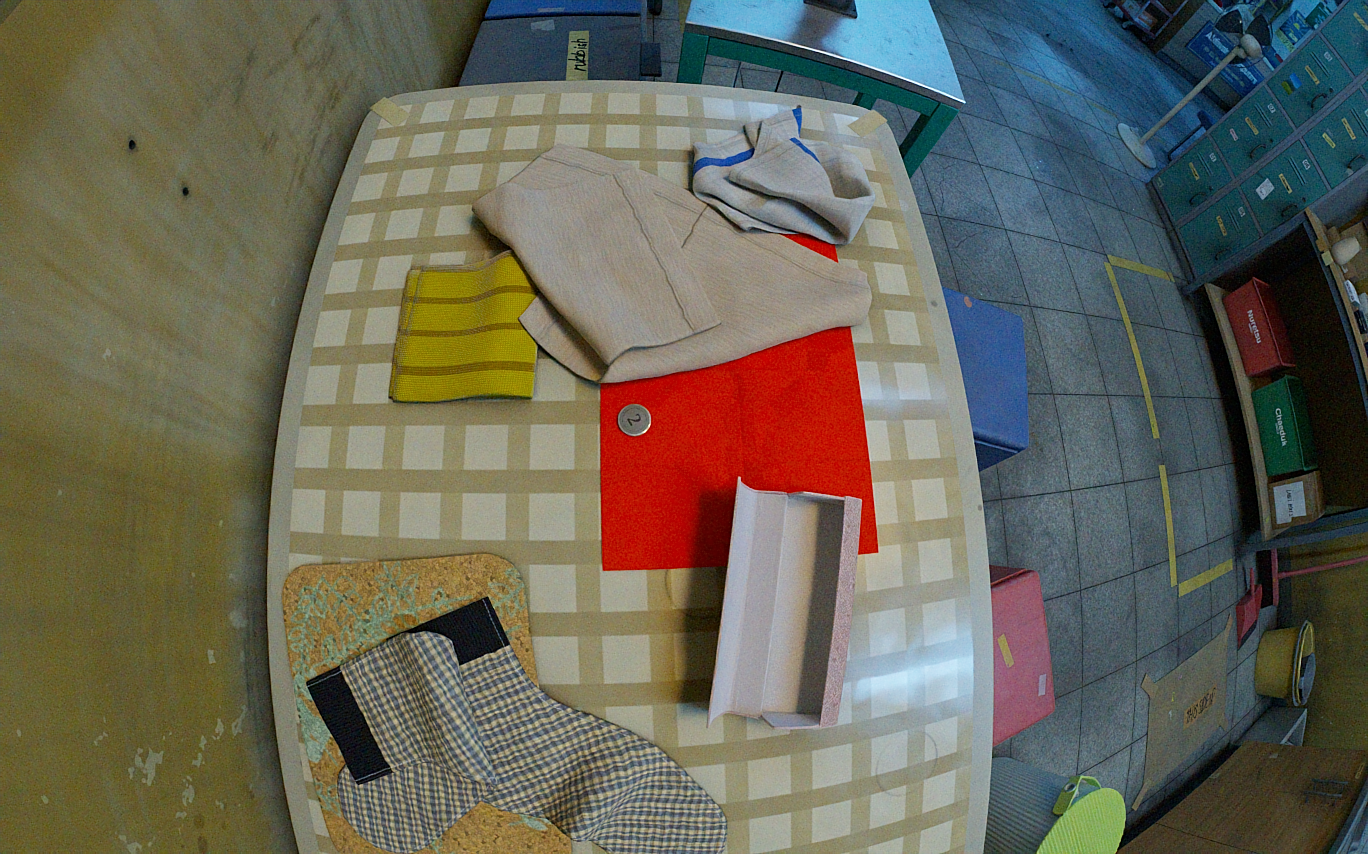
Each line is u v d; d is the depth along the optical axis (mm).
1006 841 699
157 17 133
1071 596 1133
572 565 339
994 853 708
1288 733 827
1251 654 1155
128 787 119
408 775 272
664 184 427
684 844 287
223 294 271
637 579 342
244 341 301
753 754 315
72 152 110
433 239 394
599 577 339
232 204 265
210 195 239
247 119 258
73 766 86
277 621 295
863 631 349
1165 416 1362
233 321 286
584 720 306
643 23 925
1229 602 1202
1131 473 1270
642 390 378
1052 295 1407
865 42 533
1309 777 492
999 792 832
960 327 793
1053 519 1187
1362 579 755
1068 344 1361
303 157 348
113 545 163
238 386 296
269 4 234
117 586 161
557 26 728
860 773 317
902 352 416
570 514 348
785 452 378
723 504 362
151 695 166
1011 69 1822
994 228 1446
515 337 359
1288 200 964
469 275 380
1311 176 809
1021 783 814
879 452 388
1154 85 2333
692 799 298
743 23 510
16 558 91
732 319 384
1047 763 992
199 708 206
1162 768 995
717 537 355
